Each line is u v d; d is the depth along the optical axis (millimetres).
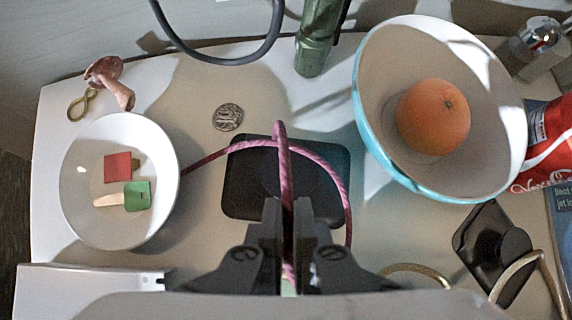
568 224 230
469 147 227
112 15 204
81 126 238
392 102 248
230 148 219
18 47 200
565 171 165
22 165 961
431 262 221
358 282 75
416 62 239
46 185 221
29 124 323
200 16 234
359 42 273
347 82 260
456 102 203
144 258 212
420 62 238
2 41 190
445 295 56
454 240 225
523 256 191
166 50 268
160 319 51
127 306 54
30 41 198
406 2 249
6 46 196
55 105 242
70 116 237
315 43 210
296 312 55
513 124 196
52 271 170
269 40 165
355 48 271
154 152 222
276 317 53
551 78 284
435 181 215
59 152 230
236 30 262
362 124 180
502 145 202
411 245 225
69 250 208
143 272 176
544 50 202
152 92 249
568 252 223
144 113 243
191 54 210
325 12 178
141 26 227
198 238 219
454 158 229
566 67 269
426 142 206
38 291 165
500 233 224
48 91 246
